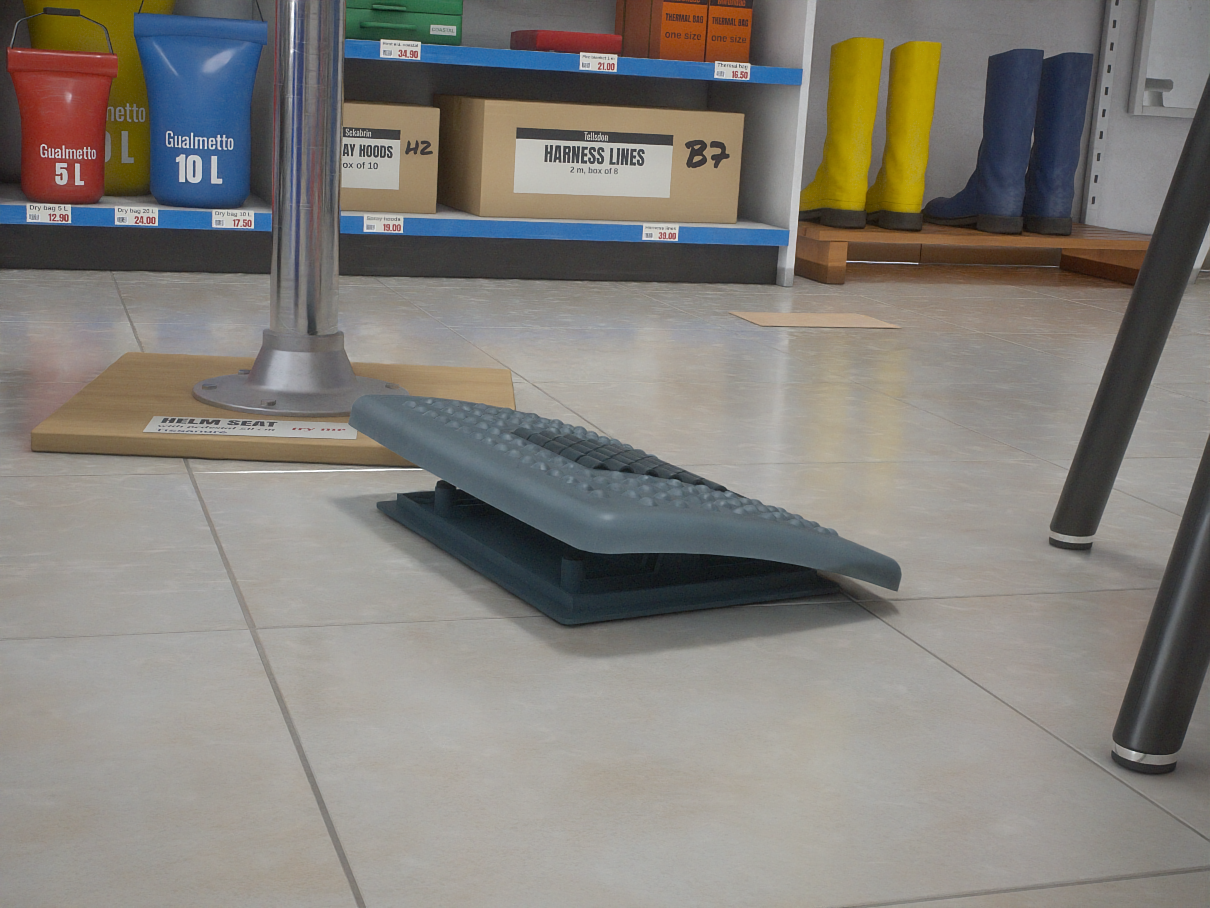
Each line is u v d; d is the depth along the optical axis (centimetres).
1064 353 266.3
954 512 160.3
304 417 174.3
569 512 116.3
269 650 111.9
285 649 112.3
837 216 345.5
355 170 309.4
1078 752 103.1
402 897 79.9
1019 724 106.8
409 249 310.5
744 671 113.4
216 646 112.0
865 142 342.3
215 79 294.5
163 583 124.6
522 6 350.3
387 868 82.7
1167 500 170.5
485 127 311.6
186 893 79.0
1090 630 126.9
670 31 328.6
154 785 90.4
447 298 285.7
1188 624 98.7
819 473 173.0
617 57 310.2
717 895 82.0
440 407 147.9
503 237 311.0
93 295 264.6
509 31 350.6
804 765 98.3
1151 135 407.3
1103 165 405.0
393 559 134.1
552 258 319.4
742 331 268.8
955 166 392.8
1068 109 354.9
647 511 116.4
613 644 117.2
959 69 387.7
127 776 91.3
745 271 332.2
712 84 364.2
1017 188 354.0
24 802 87.4
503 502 123.3
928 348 262.8
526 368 223.5
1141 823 93.2
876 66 338.8
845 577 136.7
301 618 118.6
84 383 195.8
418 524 141.9
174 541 135.4
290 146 176.5
